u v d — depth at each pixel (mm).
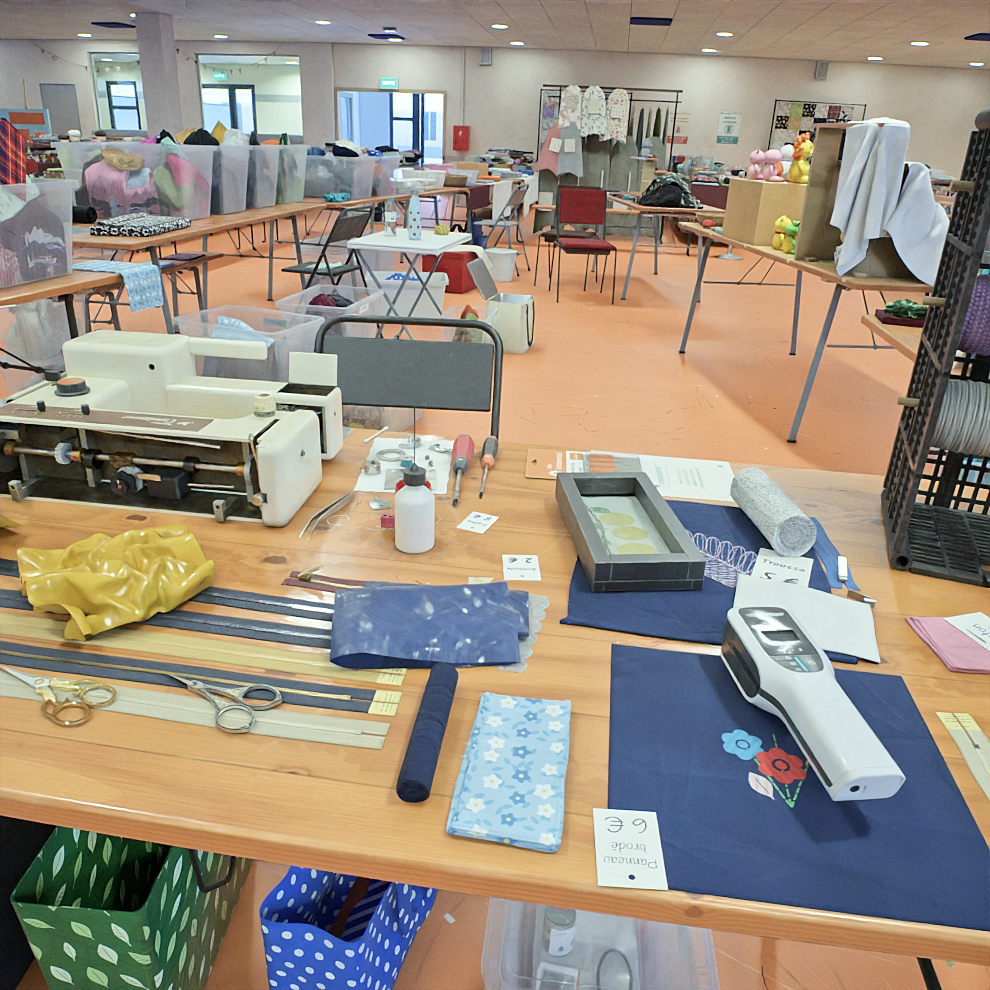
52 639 722
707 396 4129
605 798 577
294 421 973
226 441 989
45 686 655
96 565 770
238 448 991
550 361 4639
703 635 768
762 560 911
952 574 892
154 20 10102
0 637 722
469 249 6486
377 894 1349
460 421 3606
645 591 839
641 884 509
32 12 12704
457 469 1102
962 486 1043
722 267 8596
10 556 857
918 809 576
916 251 2996
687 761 614
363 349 1814
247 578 837
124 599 733
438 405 1802
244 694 663
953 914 495
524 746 610
